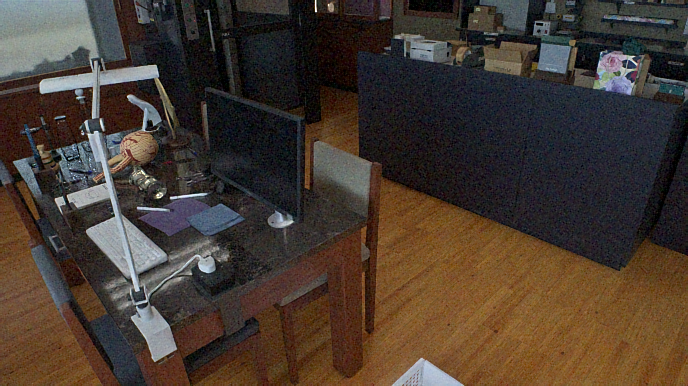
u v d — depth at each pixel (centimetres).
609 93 201.5
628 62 195.3
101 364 108.6
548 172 237.9
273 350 193.5
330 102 531.4
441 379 154.4
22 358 191.0
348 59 545.0
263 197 128.9
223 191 166.0
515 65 240.0
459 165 280.4
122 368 127.4
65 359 190.5
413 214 293.3
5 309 220.1
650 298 213.1
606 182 216.7
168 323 106.2
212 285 112.7
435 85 272.2
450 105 269.4
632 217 213.0
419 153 301.6
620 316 203.4
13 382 179.2
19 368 186.0
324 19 548.3
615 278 227.9
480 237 266.7
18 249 269.4
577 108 214.7
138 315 104.2
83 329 102.3
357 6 557.8
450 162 284.9
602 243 229.0
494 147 257.2
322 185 191.0
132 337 102.3
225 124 134.4
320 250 135.9
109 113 388.7
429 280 232.7
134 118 405.9
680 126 206.8
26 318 214.1
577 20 363.6
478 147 265.3
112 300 114.1
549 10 390.6
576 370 177.6
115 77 122.9
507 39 399.9
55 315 215.8
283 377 180.5
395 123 308.0
